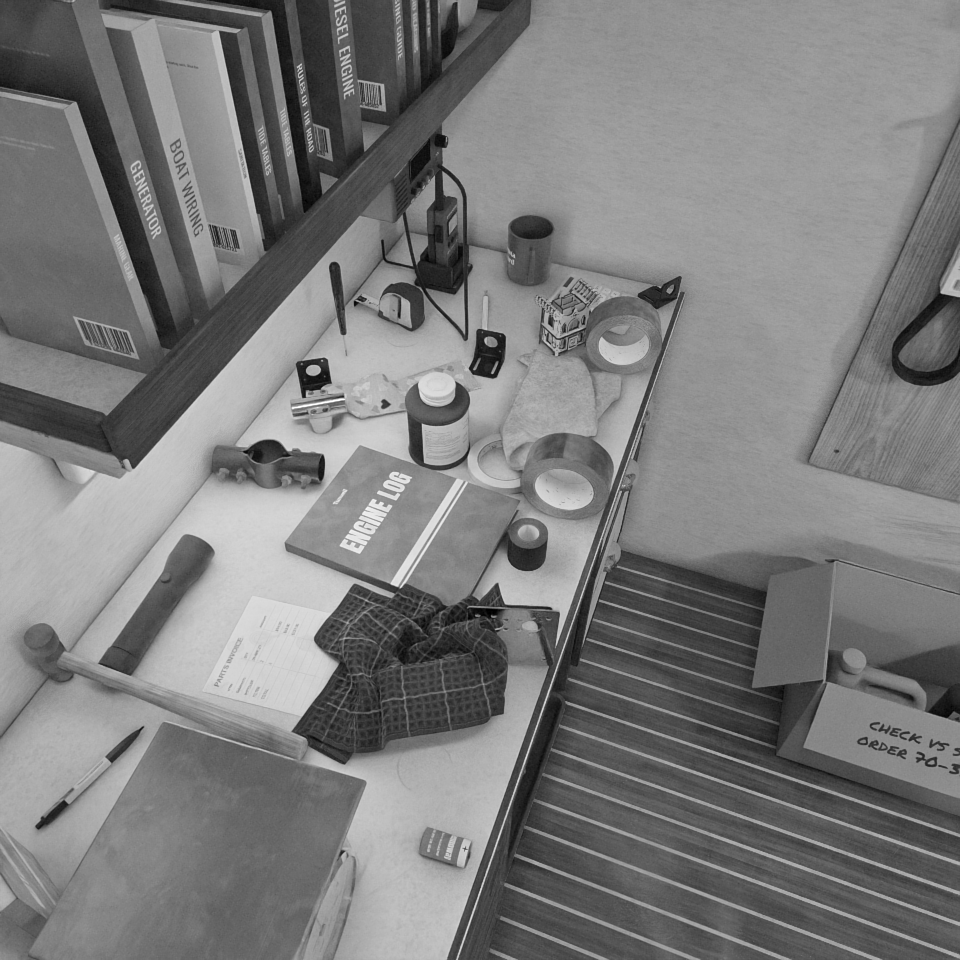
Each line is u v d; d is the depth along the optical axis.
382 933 0.784
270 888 0.631
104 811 0.856
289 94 0.762
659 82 1.263
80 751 0.899
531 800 1.608
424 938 0.782
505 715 0.934
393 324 1.409
